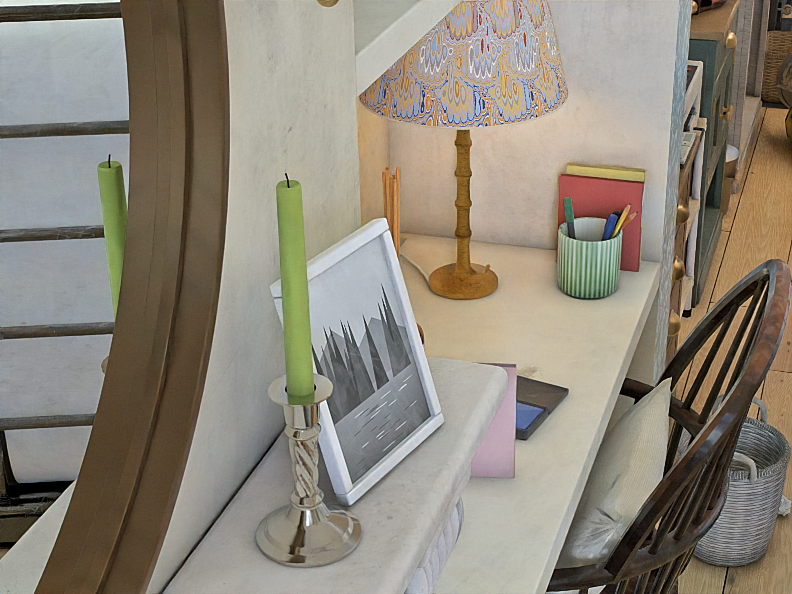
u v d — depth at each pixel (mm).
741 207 4645
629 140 2347
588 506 1977
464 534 1740
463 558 1697
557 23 2299
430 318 2255
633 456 2014
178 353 1001
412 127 2463
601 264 2272
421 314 2268
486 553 1705
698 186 3785
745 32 4502
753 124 5150
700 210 3876
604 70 2309
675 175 2470
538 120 2383
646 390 2276
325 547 1118
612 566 1856
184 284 1004
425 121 2076
